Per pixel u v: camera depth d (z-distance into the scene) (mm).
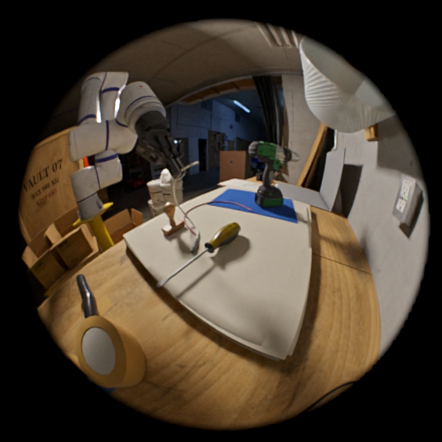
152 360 83
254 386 59
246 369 86
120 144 236
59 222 496
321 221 426
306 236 293
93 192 432
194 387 58
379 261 149
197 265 221
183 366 86
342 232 355
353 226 375
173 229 296
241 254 247
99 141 162
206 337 132
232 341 116
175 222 307
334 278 198
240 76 1142
